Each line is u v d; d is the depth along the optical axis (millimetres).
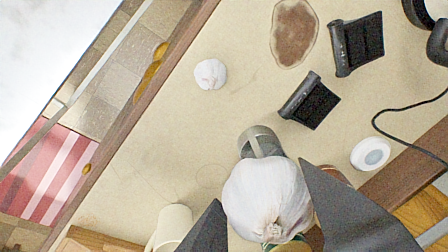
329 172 529
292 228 119
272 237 109
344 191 84
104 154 463
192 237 120
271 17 386
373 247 54
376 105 497
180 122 453
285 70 433
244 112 462
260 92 446
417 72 473
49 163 1461
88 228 548
